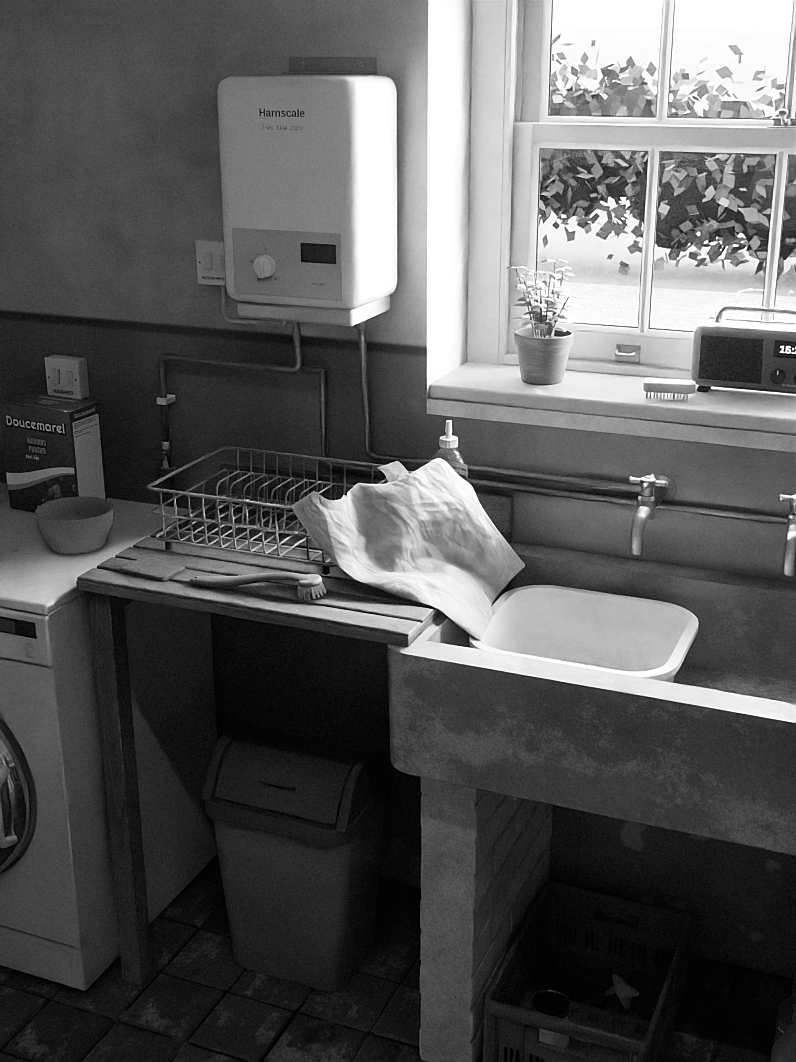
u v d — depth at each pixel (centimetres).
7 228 285.9
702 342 248.1
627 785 205.7
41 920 261.7
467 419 258.1
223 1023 257.2
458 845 229.2
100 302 282.6
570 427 250.6
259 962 269.9
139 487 293.9
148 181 268.9
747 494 241.3
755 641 242.2
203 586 233.0
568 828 278.6
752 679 242.6
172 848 288.5
